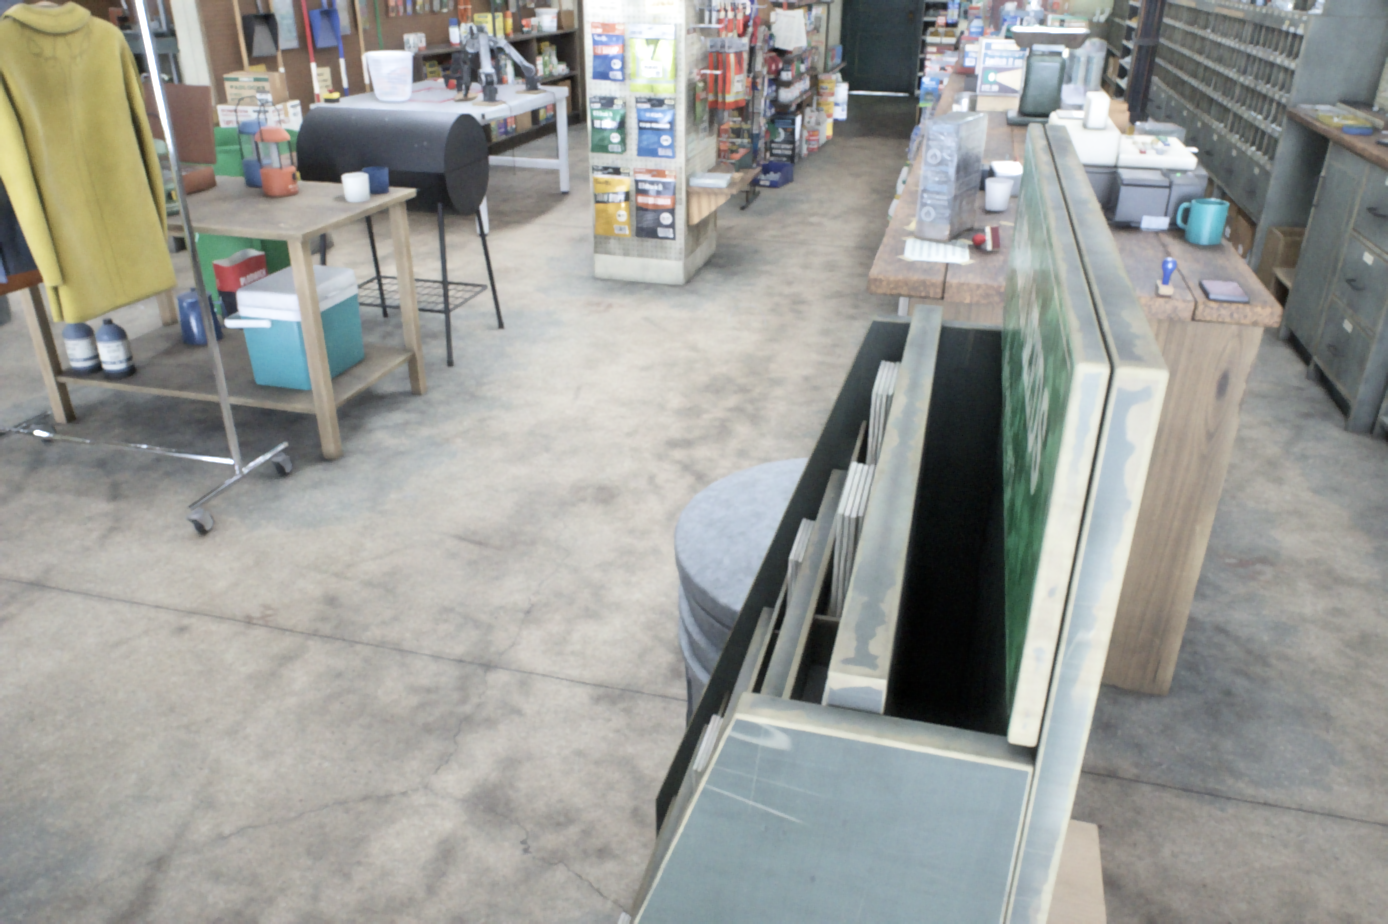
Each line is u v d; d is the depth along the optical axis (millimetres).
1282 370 4329
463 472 3397
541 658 2503
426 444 3588
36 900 1851
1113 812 2070
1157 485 2191
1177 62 8030
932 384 793
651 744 2234
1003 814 445
